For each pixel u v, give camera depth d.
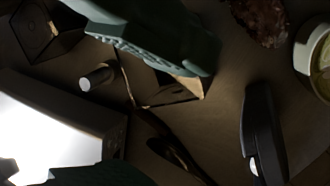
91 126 0.296
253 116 0.187
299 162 0.291
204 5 0.272
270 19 0.201
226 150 0.323
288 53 0.257
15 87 0.342
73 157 0.315
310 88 0.203
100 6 0.057
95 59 0.345
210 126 0.319
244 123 0.185
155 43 0.071
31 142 0.343
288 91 0.270
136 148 0.372
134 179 0.091
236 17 0.229
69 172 0.080
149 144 0.339
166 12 0.073
